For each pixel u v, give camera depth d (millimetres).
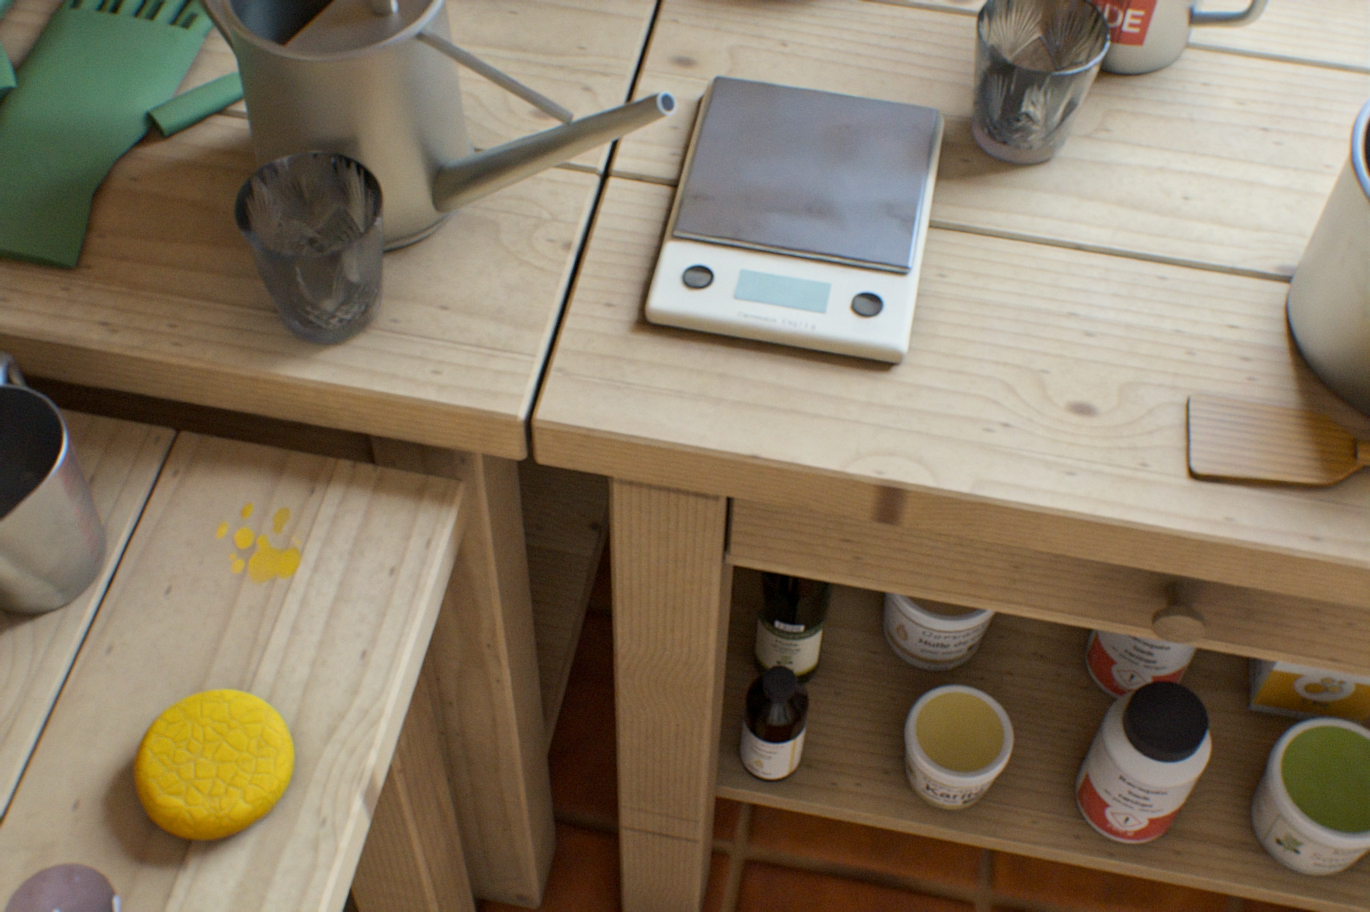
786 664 1629
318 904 917
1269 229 1125
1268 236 1122
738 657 1687
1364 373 1016
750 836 1798
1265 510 999
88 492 998
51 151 1128
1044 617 1153
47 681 989
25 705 980
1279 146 1169
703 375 1048
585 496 1792
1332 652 1113
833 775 1618
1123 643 1596
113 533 1047
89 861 928
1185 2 1158
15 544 940
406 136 1037
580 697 1883
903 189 1109
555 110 980
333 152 1030
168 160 1142
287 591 1026
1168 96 1195
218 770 928
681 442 1019
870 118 1145
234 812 918
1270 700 1644
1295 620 1092
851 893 1762
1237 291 1095
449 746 1470
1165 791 1489
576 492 1795
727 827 1800
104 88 1160
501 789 1521
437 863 1336
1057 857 1589
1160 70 1210
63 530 969
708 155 1123
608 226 1116
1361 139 974
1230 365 1060
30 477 1028
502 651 1318
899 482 1007
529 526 1770
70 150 1129
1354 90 1202
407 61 1000
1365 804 1510
